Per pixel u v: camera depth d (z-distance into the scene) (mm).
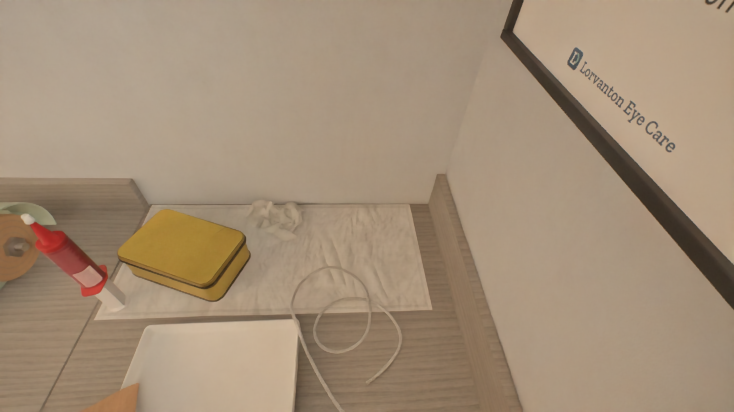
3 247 472
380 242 702
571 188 334
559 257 352
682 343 226
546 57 350
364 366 531
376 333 569
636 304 261
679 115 214
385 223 739
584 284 316
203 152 632
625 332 271
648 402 251
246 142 623
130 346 522
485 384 484
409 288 633
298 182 710
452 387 521
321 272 640
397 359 543
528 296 409
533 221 399
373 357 542
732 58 185
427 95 580
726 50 188
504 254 468
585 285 315
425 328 582
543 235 379
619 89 259
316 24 480
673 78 218
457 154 651
